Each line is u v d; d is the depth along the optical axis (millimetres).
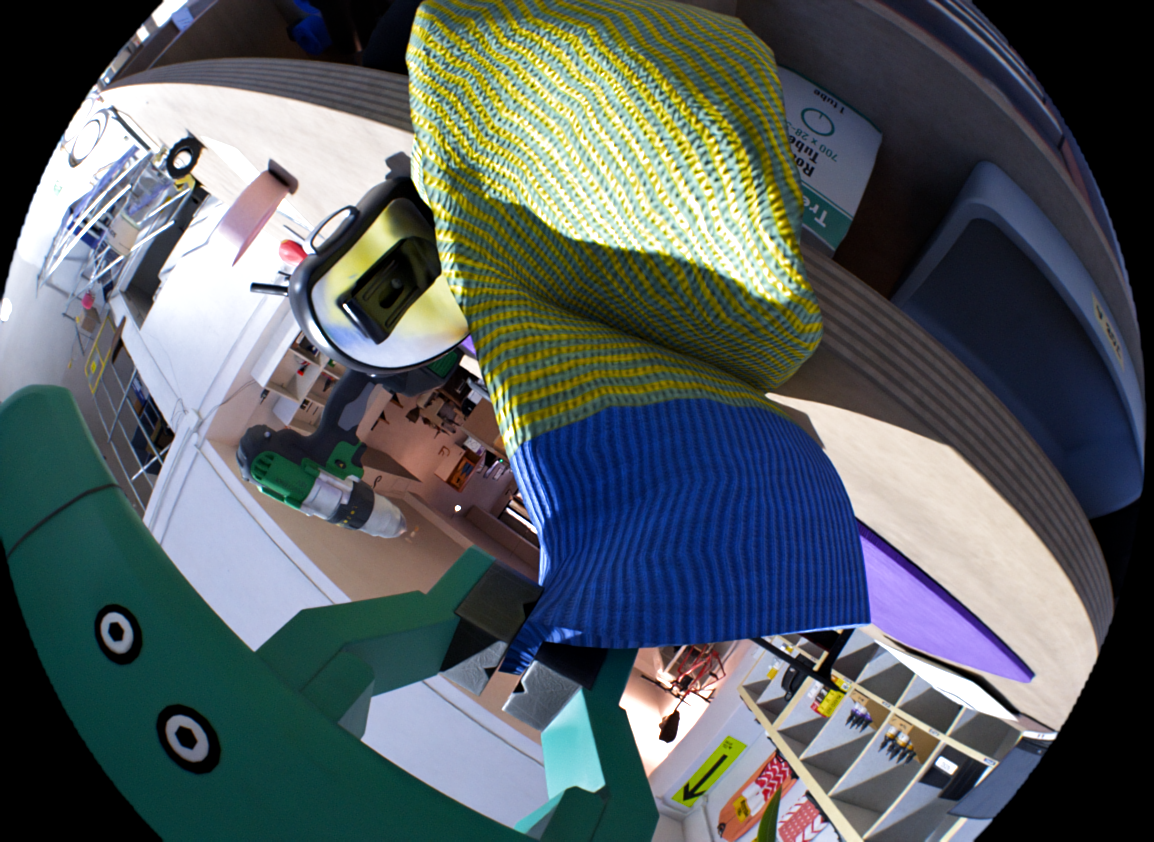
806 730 1745
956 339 285
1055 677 126
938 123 161
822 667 1491
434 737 3036
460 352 507
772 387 115
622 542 83
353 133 145
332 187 228
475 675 77
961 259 225
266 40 375
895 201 237
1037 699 188
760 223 74
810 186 190
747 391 102
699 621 71
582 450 90
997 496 89
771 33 188
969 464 91
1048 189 121
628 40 76
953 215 155
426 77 88
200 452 3670
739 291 85
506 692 3538
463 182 98
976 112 131
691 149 78
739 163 75
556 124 87
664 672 4516
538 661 71
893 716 1102
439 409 8233
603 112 82
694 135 77
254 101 159
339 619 61
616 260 98
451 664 78
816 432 142
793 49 189
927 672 358
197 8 337
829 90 200
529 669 72
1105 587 68
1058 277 118
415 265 161
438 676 3132
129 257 4547
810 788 1205
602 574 79
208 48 303
